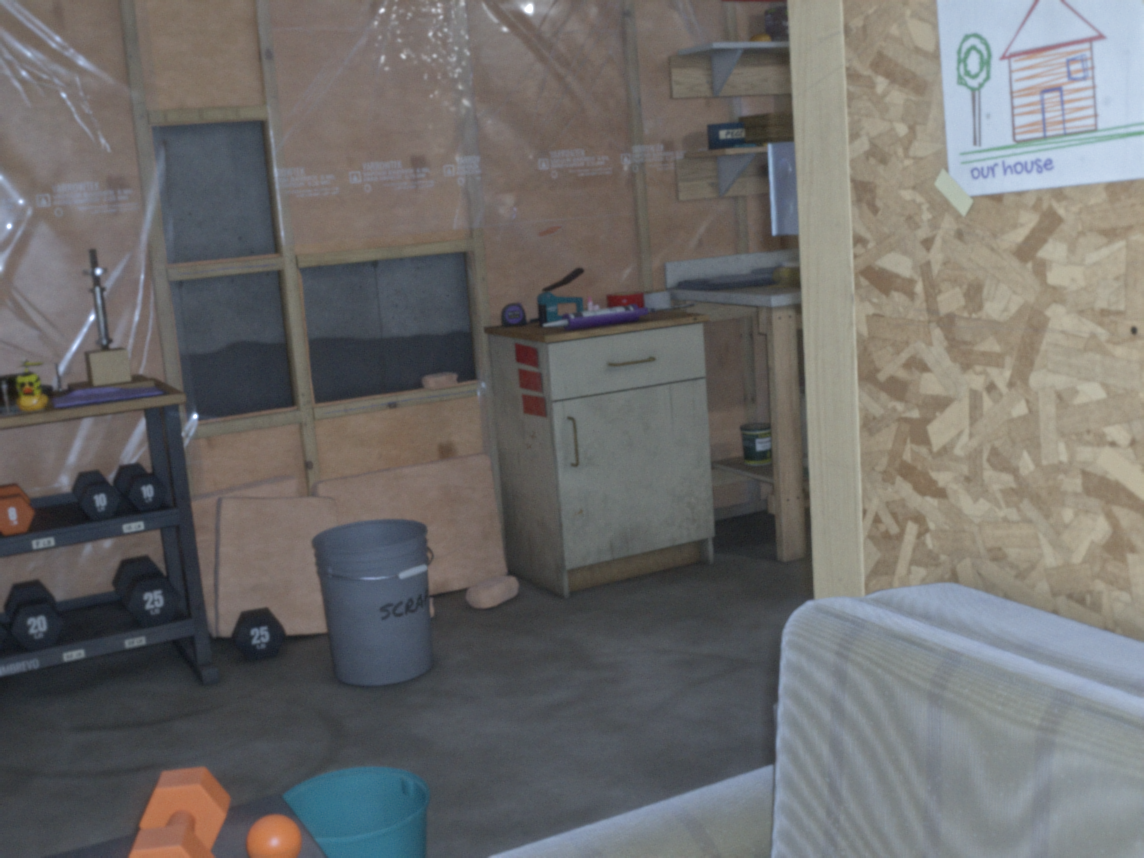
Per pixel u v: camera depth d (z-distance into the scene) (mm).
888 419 1349
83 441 3634
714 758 2783
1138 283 1051
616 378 3905
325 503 3794
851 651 1098
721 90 4414
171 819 1547
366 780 2283
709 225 4520
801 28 1375
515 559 4224
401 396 4068
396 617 3318
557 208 4245
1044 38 1094
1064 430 1143
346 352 4085
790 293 3965
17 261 3506
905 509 1347
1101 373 1098
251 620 3576
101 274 3610
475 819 2590
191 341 3861
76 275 3576
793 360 4048
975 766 981
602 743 2902
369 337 4119
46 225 3535
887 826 1073
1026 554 1206
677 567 4172
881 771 1072
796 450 4098
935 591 1215
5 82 3421
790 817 1174
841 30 1321
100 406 3208
